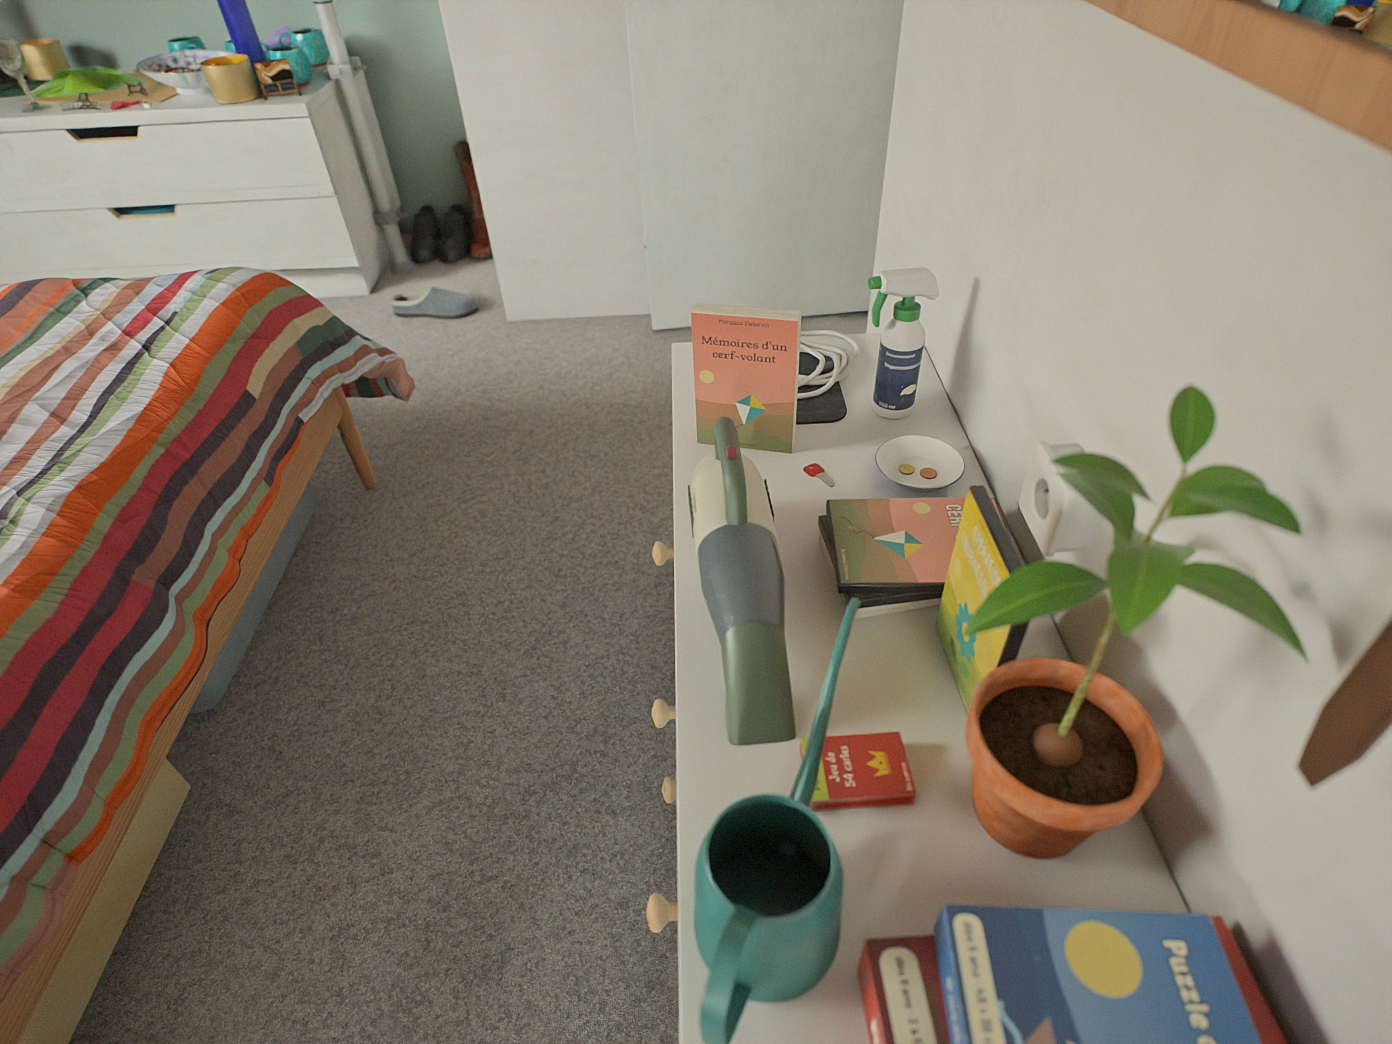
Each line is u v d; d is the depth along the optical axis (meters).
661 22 1.772
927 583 0.817
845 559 0.846
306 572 1.618
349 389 1.707
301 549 1.669
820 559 0.916
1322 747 0.407
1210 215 0.558
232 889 1.147
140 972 1.069
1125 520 0.499
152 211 2.312
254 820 1.224
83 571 0.926
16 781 0.794
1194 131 0.571
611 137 2.035
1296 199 0.479
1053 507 0.737
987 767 0.594
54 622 0.880
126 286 1.389
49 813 0.823
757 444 1.064
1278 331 0.499
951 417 1.109
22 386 1.156
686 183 2.010
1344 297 0.447
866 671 0.798
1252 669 0.537
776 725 0.738
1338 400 0.455
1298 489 0.488
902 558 0.844
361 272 2.479
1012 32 0.872
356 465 1.752
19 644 0.847
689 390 1.184
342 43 2.218
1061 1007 0.486
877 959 0.549
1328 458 0.464
